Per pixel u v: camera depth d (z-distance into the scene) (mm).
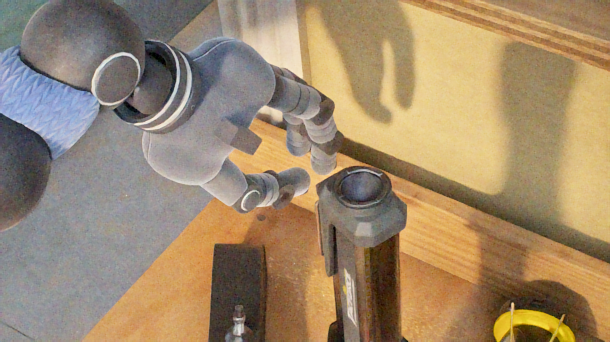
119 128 2583
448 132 1051
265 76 816
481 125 1020
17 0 2275
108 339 1085
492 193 1071
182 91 762
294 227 1163
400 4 980
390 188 715
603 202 994
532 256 1017
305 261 1131
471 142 1042
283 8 1042
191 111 775
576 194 1007
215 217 1181
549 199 1031
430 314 1075
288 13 1042
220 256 1077
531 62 937
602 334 1032
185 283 1124
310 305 1093
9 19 2275
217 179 859
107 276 2288
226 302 1048
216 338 1024
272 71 826
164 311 1103
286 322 1082
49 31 690
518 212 1067
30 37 698
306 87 868
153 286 1125
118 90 706
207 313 1097
